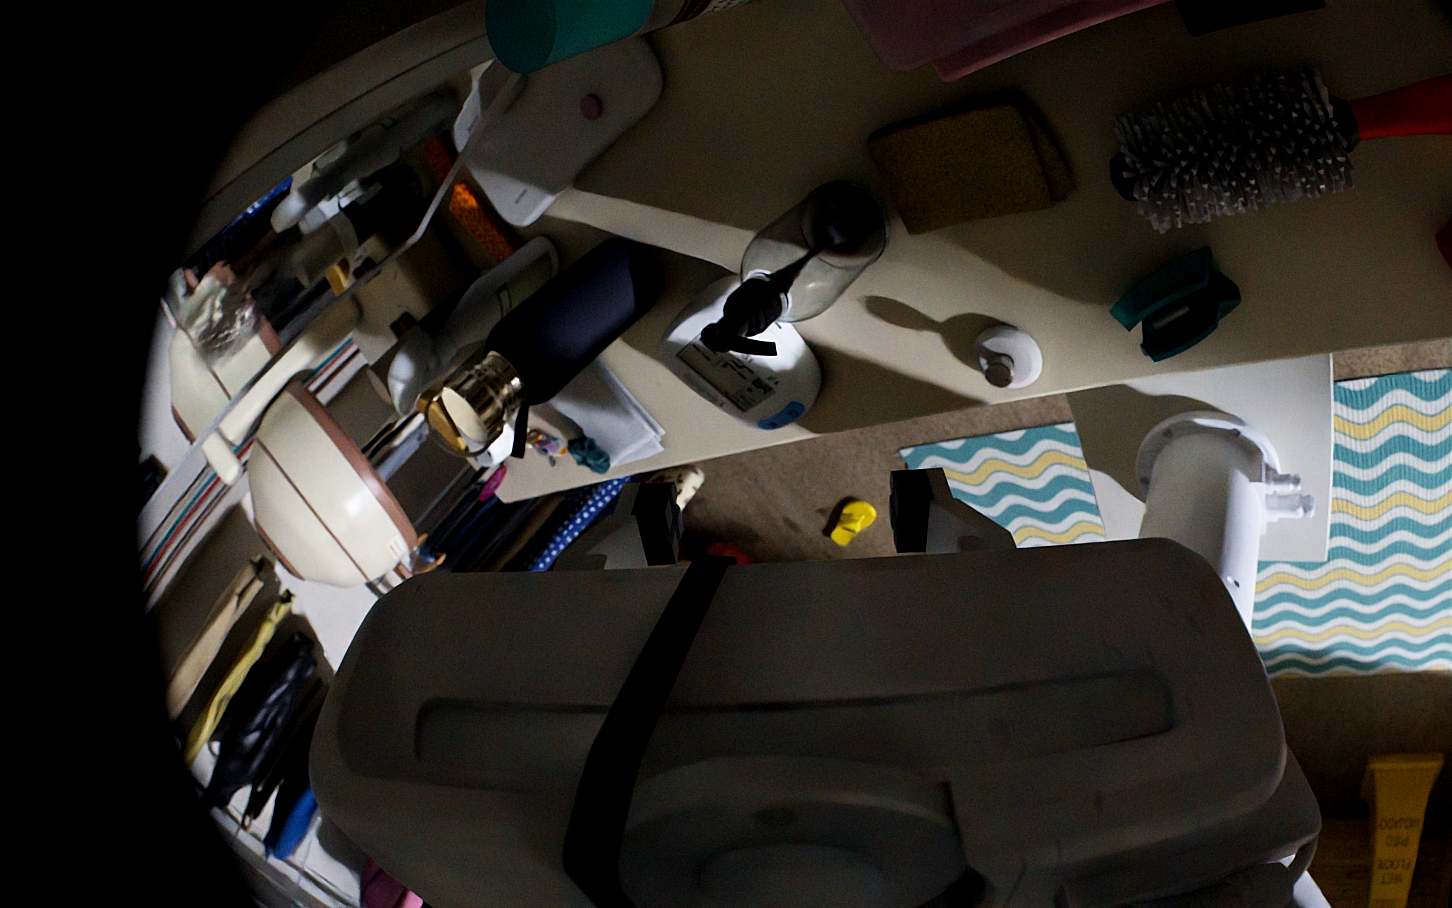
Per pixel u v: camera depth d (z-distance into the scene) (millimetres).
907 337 453
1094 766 99
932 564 140
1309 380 405
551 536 1786
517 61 178
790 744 106
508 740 101
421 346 434
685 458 692
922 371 469
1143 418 502
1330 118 201
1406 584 1209
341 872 1345
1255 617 1525
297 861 1213
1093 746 103
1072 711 112
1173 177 250
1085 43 263
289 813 973
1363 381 981
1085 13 211
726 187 421
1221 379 444
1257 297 316
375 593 1432
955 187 343
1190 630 124
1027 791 96
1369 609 1315
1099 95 280
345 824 72
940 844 96
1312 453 443
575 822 76
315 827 1294
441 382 881
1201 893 91
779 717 111
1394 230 246
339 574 622
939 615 128
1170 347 321
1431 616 1221
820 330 482
